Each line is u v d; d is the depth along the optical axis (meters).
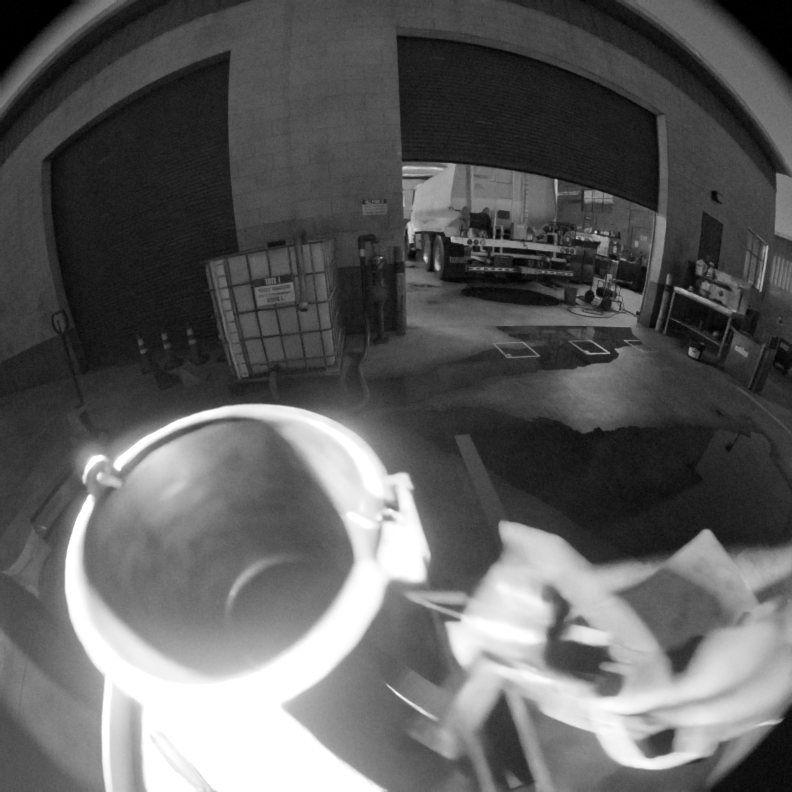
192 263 2.984
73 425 1.453
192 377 2.531
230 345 2.095
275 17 1.276
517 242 4.580
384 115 2.229
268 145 2.248
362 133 2.320
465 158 2.724
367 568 0.165
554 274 4.848
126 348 3.360
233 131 2.073
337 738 0.185
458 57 1.970
